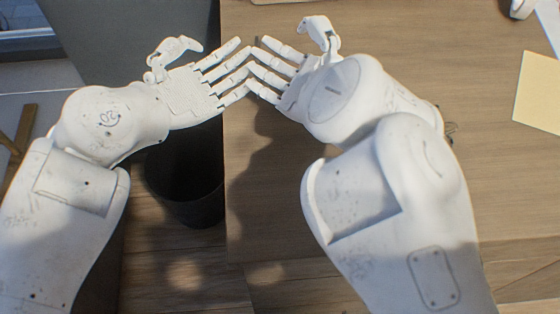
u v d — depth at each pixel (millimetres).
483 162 585
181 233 1479
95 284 1186
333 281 779
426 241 247
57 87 1237
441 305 247
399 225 253
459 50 693
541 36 709
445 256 248
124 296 1370
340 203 290
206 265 1421
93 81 1213
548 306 1341
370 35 711
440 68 673
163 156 1378
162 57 501
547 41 703
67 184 373
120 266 1406
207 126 1462
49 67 1278
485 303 253
